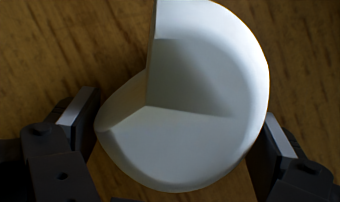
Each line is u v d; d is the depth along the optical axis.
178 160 0.122
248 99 0.117
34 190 0.073
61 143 0.100
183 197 0.171
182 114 0.117
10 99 0.156
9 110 0.157
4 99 0.155
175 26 0.108
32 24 0.149
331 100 0.164
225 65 0.113
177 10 0.110
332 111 0.165
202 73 0.113
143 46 0.154
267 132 0.126
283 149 0.117
